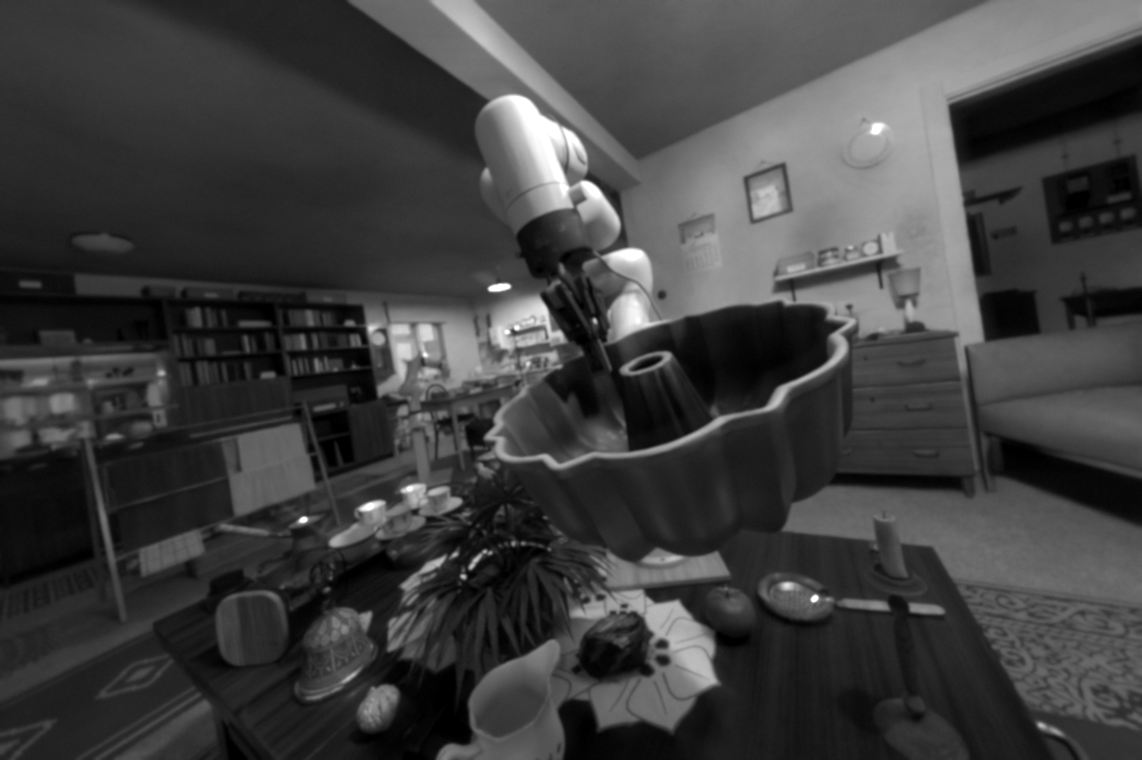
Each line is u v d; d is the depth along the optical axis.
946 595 0.455
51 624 1.929
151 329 3.539
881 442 1.864
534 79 1.698
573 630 0.495
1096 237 3.113
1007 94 2.716
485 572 0.508
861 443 1.907
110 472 2.066
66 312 3.141
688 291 2.727
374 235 3.418
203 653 0.572
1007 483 1.817
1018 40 1.796
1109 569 1.195
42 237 2.558
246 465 2.469
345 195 2.644
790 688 0.371
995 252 3.425
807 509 1.875
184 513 2.179
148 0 1.230
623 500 0.189
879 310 2.162
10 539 2.545
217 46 1.422
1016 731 0.305
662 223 2.783
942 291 2.015
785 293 2.404
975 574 1.265
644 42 1.725
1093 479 1.731
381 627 0.566
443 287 5.826
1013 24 1.800
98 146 1.824
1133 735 0.432
